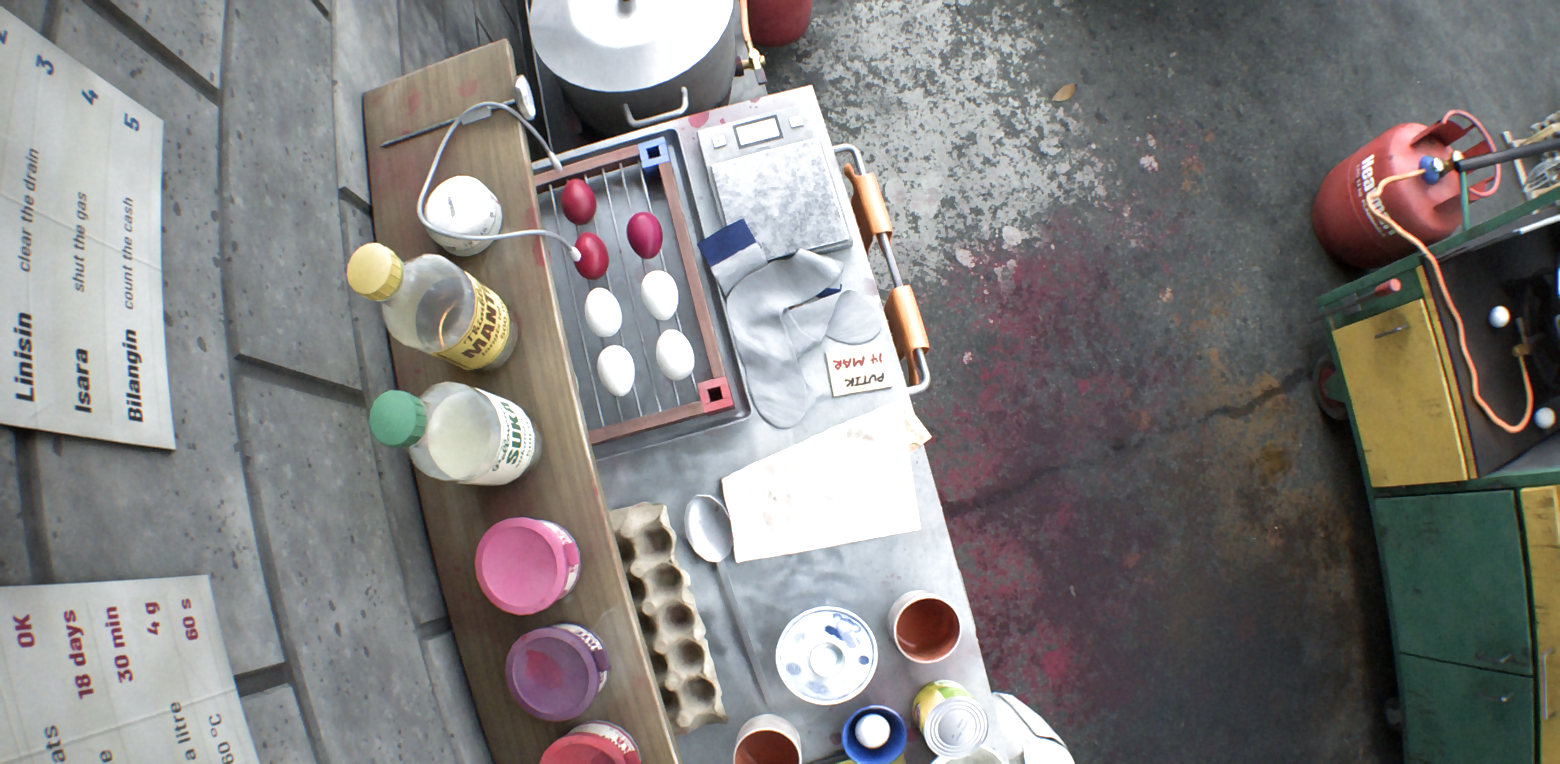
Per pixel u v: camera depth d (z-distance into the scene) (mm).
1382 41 2036
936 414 1865
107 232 335
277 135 569
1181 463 1851
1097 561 1820
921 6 2011
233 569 404
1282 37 2023
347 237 686
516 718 679
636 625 697
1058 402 1870
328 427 574
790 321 1061
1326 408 1827
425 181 748
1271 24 2028
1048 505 1838
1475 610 1276
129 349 344
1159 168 1954
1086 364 1883
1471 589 1288
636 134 1112
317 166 640
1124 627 1798
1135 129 1968
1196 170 1955
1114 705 1771
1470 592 1291
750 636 1021
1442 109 2008
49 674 226
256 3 544
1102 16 2016
